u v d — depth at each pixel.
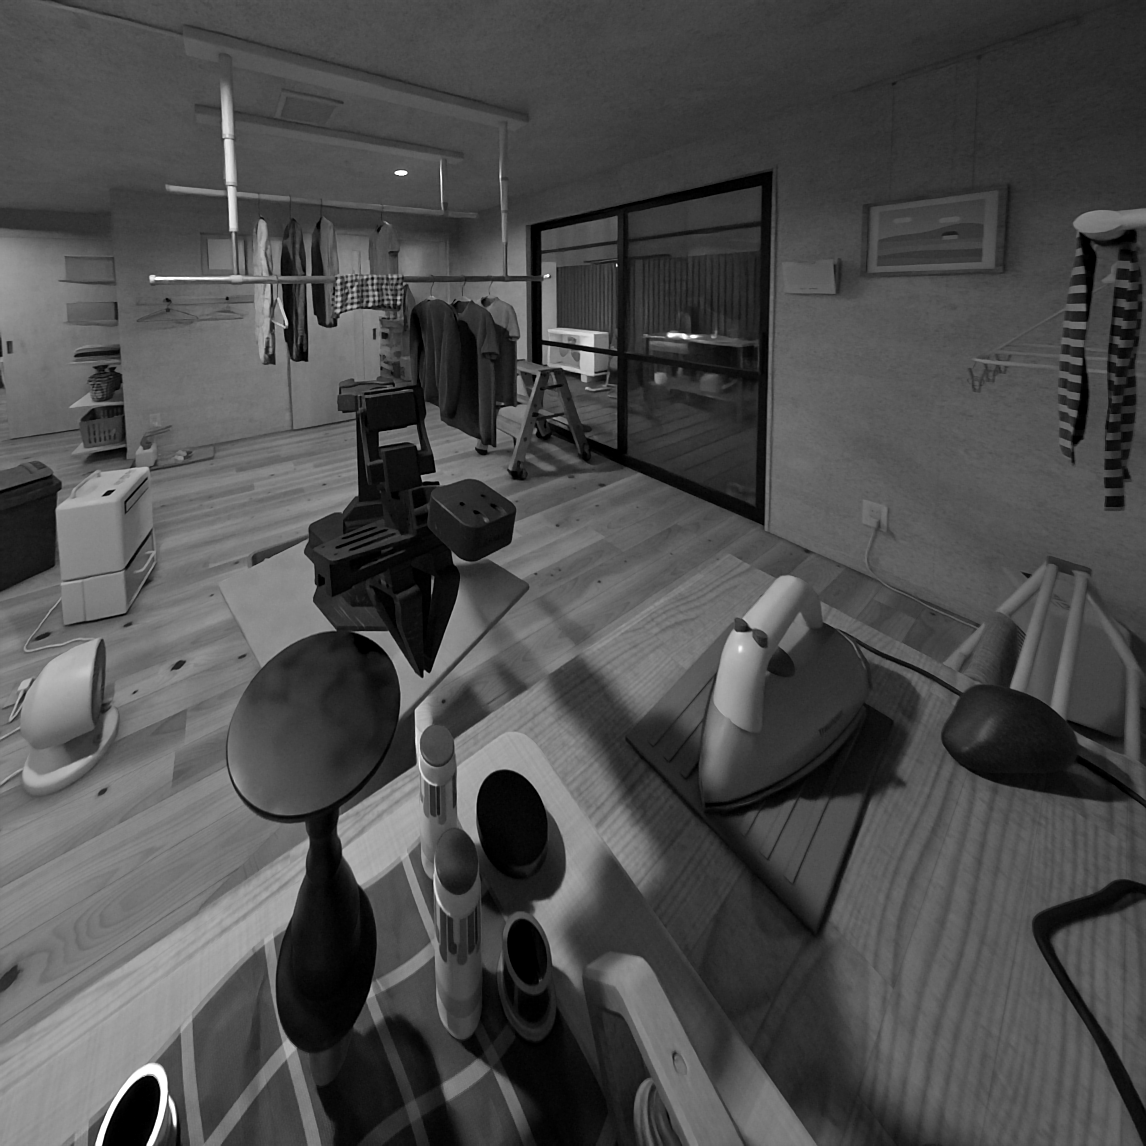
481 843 0.311
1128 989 0.264
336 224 3.657
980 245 1.351
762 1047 0.247
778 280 1.854
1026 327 1.286
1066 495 1.238
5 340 3.378
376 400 0.333
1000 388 1.334
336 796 0.178
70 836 0.892
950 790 0.369
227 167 1.228
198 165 2.368
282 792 0.180
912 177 1.482
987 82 1.329
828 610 0.573
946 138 1.409
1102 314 1.173
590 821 0.332
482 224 3.923
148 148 2.078
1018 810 0.354
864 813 0.354
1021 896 0.305
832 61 1.393
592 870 0.303
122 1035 0.240
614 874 0.301
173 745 1.069
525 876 0.293
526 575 1.673
